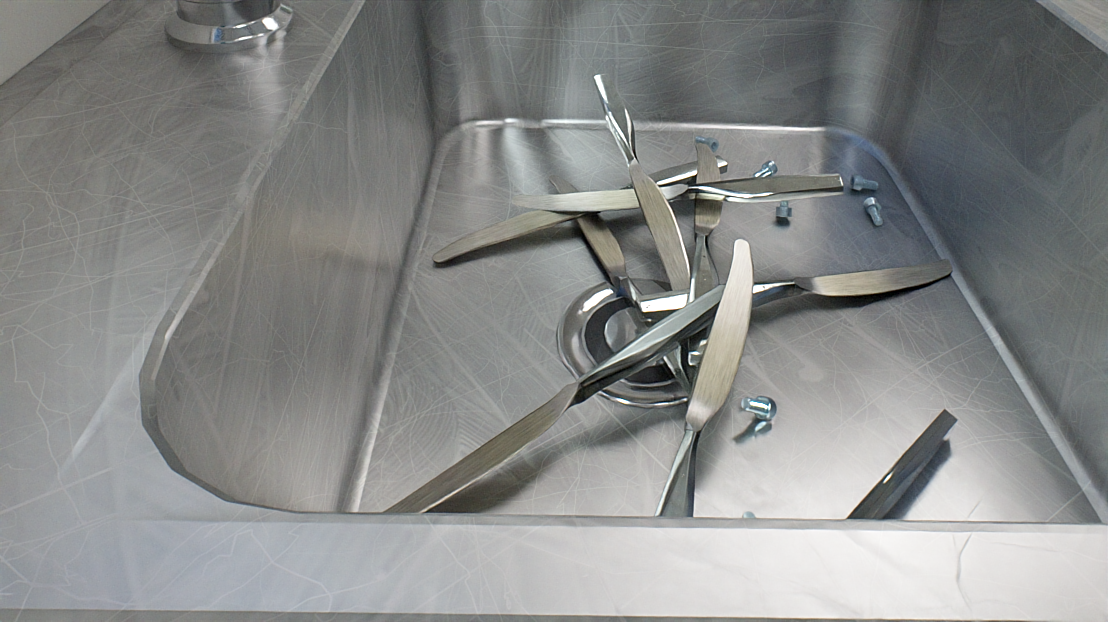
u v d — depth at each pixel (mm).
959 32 540
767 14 632
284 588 159
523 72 643
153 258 242
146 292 229
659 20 632
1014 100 472
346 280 378
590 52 639
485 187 577
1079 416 396
